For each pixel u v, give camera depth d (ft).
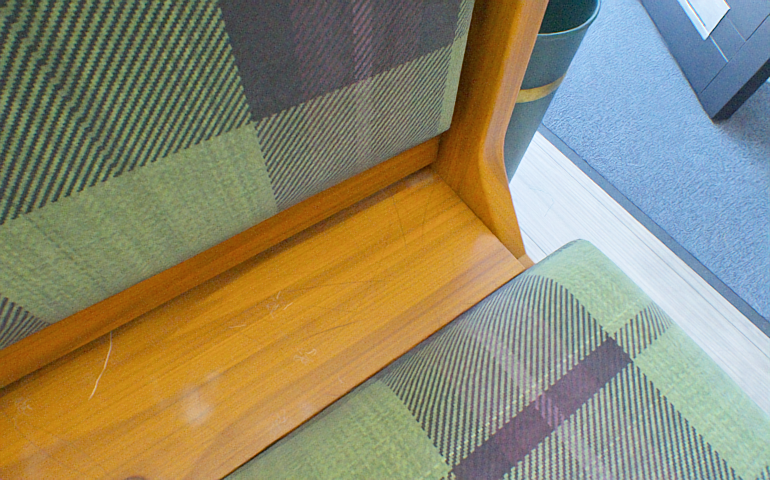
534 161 3.165
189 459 0.767
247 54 0.501
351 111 0.657
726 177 3.204
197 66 0.478
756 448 0.648
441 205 1.072
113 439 0.773
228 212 0.658
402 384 0.671
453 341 0.714
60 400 0.797
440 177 1.115
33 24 0.369
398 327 0.913
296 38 0.521
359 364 0.869
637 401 0.667
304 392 0.836
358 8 0.538
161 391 0.818
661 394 0.676
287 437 0.682
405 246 1.008
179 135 0.524
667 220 2.972
